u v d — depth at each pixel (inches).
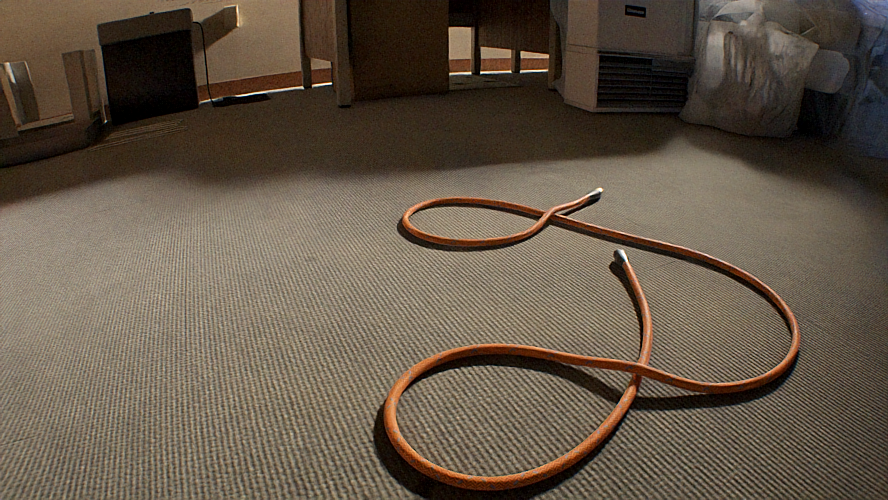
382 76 55.51
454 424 11.60
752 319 15.05
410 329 15.23
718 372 12.77
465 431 11.38
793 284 17.05
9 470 9.13
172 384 12.54
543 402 12.21
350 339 14.75
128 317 15.50
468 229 22.04
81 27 53.31
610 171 30.13
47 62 52.88
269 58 68.40
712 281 17.51
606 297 16.72
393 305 16.48
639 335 14.65
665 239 20.98
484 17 73.49
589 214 23.60
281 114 50.01
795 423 10.53
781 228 22.22
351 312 16.09
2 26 48.95
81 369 12.73
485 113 47.26
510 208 24.13
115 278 18.07
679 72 53.09
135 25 50.66
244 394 12.39
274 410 11.91
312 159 33.05
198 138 41.80
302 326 15.35
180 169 32.54
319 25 55.58
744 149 37.78
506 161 31.85
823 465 9.18
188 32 54.56
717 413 11.31
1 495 8.57
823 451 9.55
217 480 9.71
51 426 10.47
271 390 12.60
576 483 9.82
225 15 61.79
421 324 15.47
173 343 14.29
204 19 61.46
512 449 10.82
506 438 11.14
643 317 15.09
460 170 30.06
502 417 11.78
